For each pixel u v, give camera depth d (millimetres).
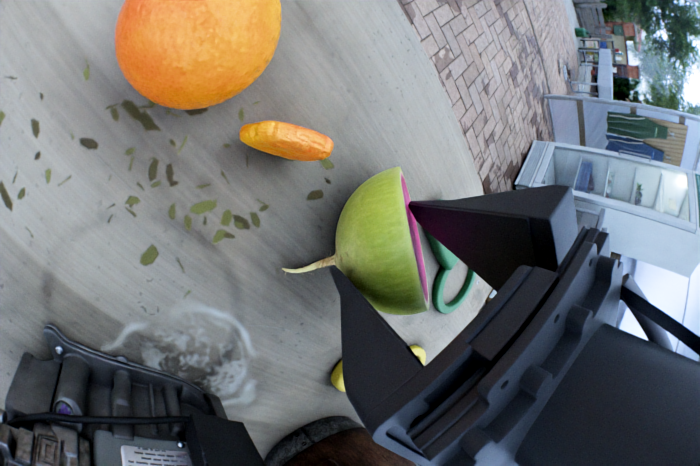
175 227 112
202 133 109
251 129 99
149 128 92
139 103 86
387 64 160
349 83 148
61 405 52
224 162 119
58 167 68
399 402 54
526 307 57
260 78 117
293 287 161
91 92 69
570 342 53
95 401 77
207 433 86
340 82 144
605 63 3060
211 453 77
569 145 2063
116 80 75
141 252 103
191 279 122
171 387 114
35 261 66
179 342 123
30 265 64
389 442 54
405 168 193
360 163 168
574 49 3523
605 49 3260
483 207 99
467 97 1541
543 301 57
